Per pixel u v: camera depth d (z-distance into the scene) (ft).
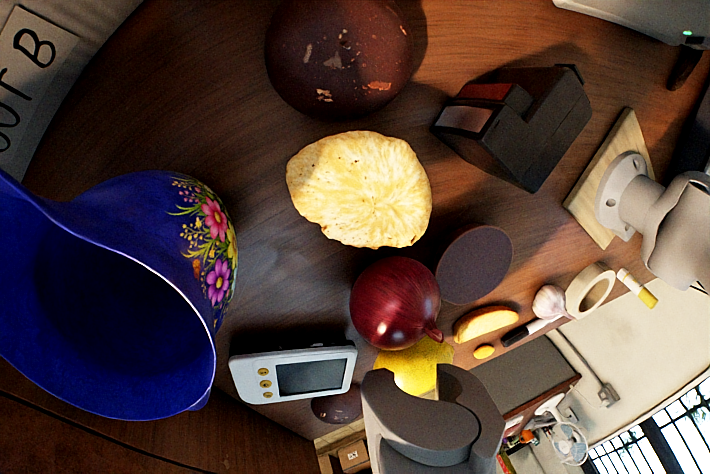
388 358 0.855
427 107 0.354
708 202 0.292
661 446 2.859
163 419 0.512
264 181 0.383
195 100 0.186
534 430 6.638
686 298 1.533
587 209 0.672
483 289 0.767
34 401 0.165
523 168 0.357
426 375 0.856
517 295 1.031
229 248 0.297
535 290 1.045
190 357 0.352
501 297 1.004
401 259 0.570
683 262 0.453
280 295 0.631
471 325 1.014
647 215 0.508
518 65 0.274
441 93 0.330
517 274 0.916
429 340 0.866
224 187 0.351
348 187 0.329
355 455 7.727
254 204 0.413
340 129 0.353
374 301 0.550
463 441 0.375
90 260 0.206
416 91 0.318
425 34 0.210
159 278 0.388
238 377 0.672
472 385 0.529
